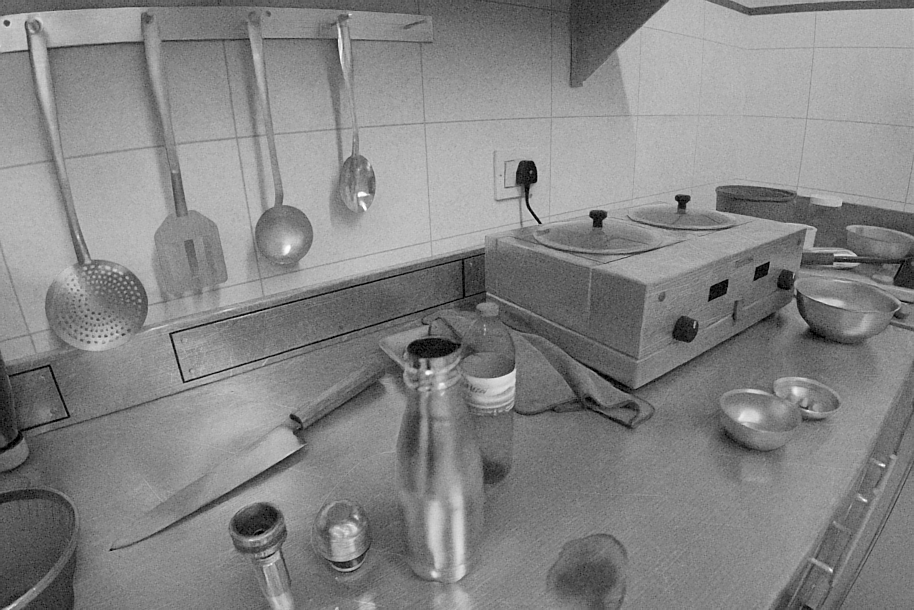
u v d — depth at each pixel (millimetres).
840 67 1145
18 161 486
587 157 1032
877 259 823
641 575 348
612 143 1069
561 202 1022
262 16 590
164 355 610
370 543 366
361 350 734
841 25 1109
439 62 765
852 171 1194
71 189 527
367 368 629
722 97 1310
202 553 384
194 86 575
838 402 503
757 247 650
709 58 1221
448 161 828
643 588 337
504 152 882
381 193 772
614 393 561
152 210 587
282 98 643
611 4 833
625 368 574
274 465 492
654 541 378
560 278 635
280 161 666
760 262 669
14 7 439
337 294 734
